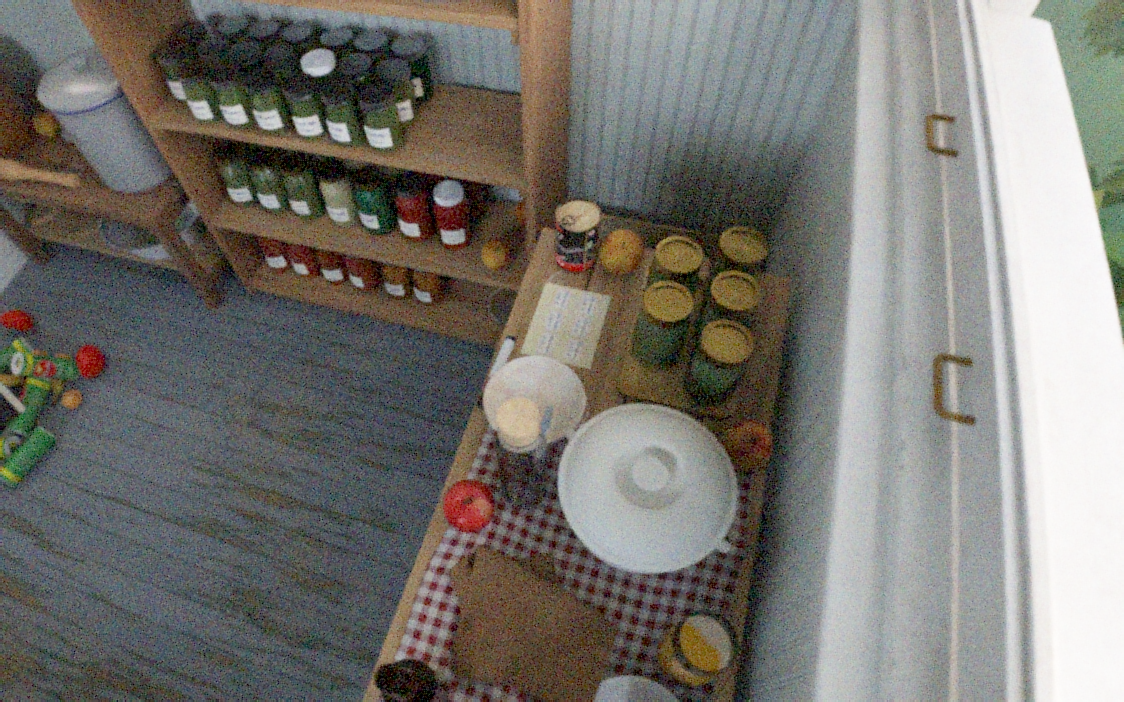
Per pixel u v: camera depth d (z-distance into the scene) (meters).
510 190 1.770
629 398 0.997
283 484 1.771
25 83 2.001
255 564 1.662
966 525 0.493
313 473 1.783
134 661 1.551
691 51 1.275
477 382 1.900
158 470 1.812
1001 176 0.604
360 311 1.987
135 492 1.782
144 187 1.733
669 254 0.961
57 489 1.798
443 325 1.936
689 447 0.819
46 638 1.587
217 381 1.953
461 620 0.832
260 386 1.935
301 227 1.775
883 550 0.524
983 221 0.586
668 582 0.858
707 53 1.268
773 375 1.008
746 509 0.902
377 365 1.949
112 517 1.747
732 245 0.963
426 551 0.899
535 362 0.988
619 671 0.807
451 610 0.856
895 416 0.575
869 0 0.920
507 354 1.038
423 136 1.410
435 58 1.477
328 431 1.846
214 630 1.581
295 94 1.313
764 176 1.473
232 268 2.179
